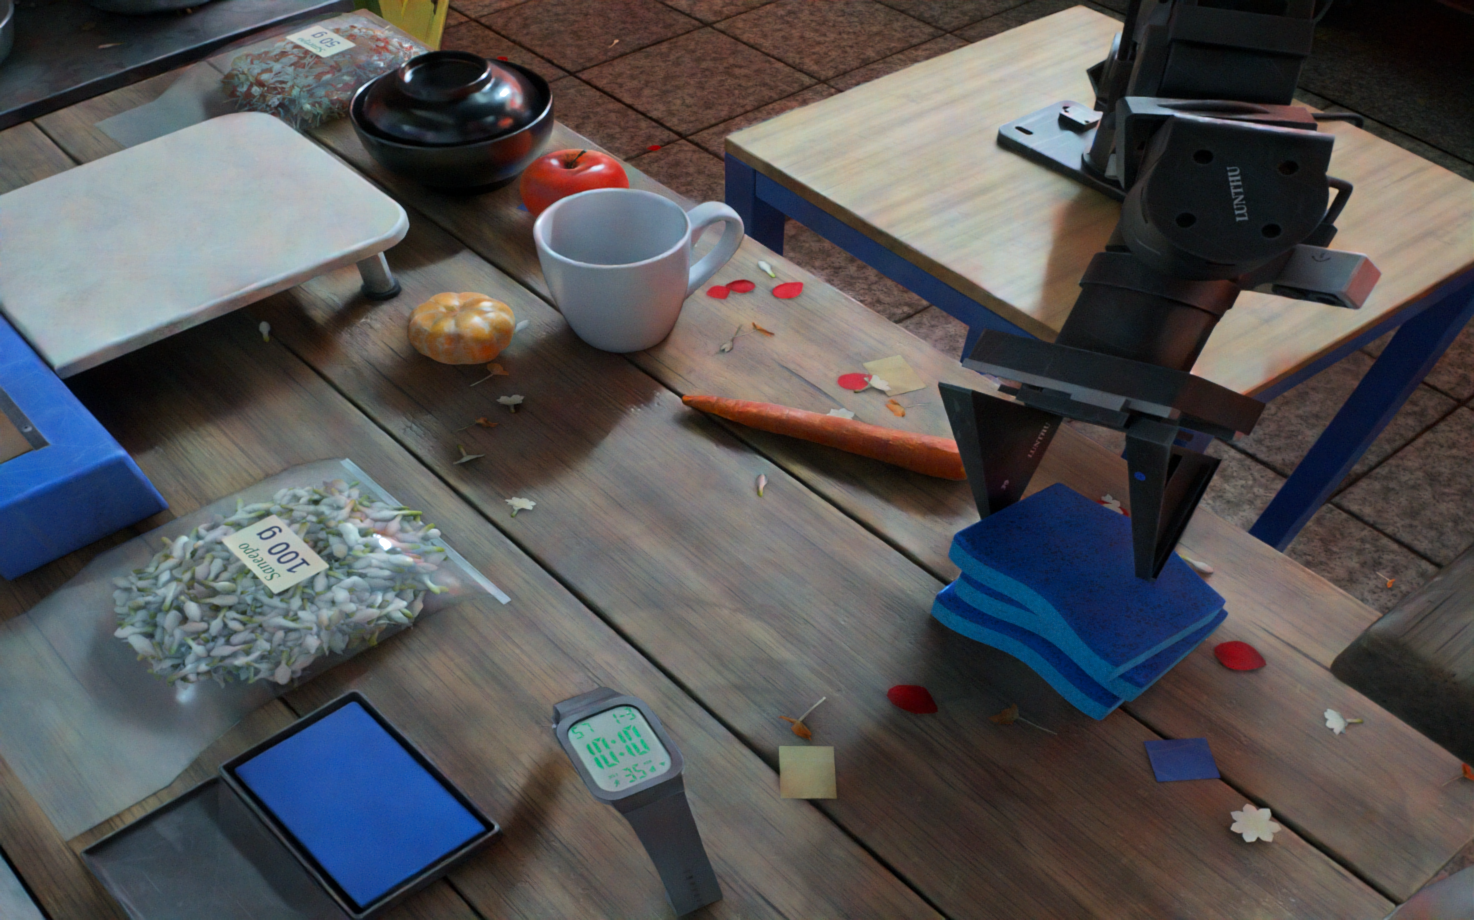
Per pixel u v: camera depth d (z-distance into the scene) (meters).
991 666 0.622
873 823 0.568
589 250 0.770
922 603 0.648
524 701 0.613
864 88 0.982
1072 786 0.579
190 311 0.707
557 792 0.580
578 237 0.757
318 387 0.762
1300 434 1.649
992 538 0.582
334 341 0.789
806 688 0.615
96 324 0.700
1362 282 0.563
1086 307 0.539
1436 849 0.552
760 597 0.652
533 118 0.843
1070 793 0.576
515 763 0.591
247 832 0.565
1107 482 0.702
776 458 0.717
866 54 2.297
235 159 0.805
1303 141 0.444
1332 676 0.615
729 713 0.607
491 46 2.336
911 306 1.830
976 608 0.615
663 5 2.431
